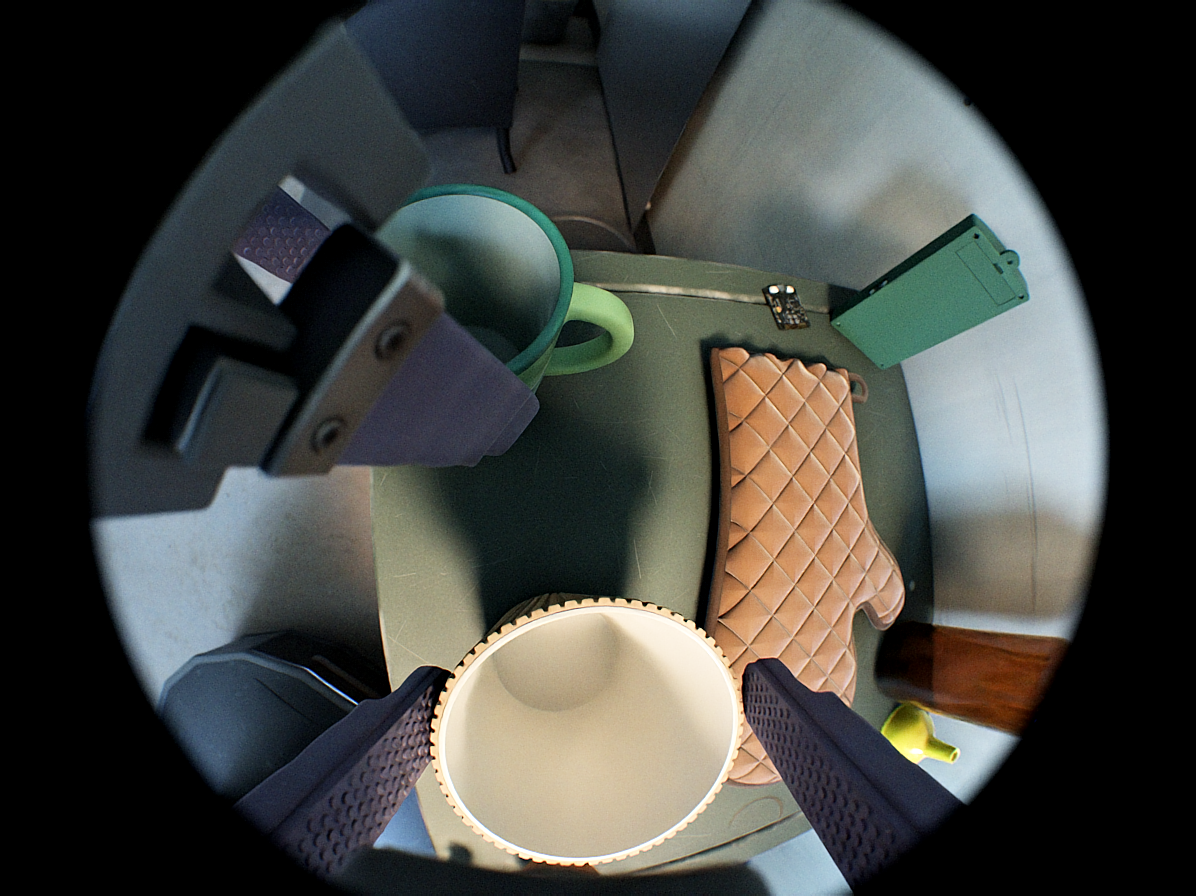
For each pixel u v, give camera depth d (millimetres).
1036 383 190
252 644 495
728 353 246
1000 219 190
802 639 218
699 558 242
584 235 707
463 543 215
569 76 1124
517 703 197
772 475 232
